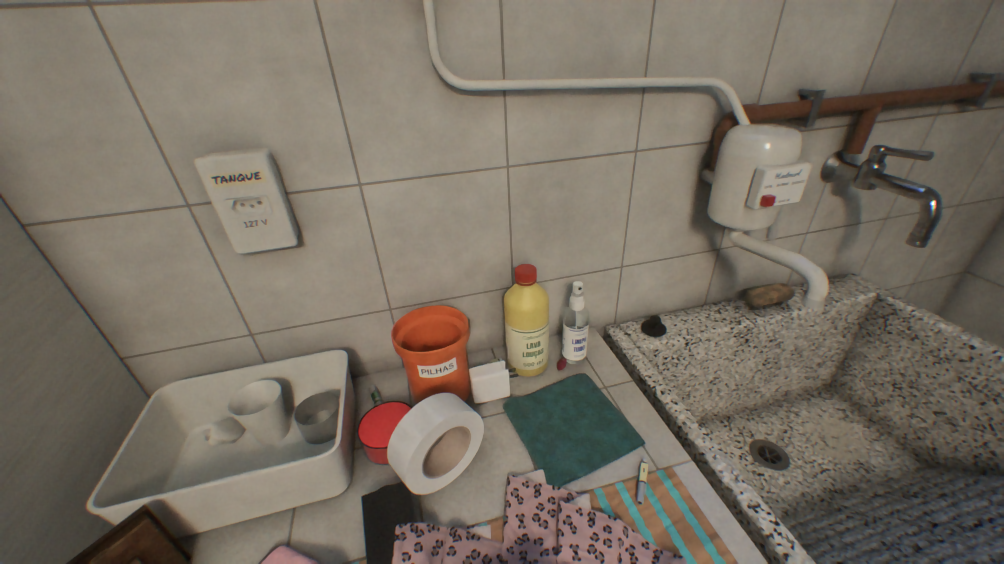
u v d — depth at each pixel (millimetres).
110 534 387
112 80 420
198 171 453
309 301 602
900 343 813
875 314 849
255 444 583
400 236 588
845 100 634
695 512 481
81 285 511
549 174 600
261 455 567
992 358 683
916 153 613
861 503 716
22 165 436
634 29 528
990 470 712
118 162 456
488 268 655
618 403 622
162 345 578
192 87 440
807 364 898
